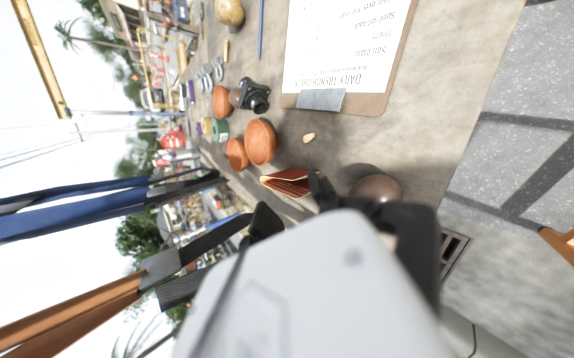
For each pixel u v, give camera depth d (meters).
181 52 4.084
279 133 0.362
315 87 0.256
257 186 0.503
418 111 0.163
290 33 0.270
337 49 0.213
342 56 0.210
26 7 1.917
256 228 0.113
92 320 0.156
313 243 0.050
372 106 0.196
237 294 0.052
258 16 0.331
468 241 0.678
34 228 0.258
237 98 0.398
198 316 0.056
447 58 0.136
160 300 0.194
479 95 0.126
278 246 0.060
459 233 0.698
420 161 0.171
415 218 0.053
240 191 0.630
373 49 0.179
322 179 0.117
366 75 0.192
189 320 0.059
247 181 0.556
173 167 7.809
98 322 0.155
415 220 0.053
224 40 0.483
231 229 0.291
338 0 0.195
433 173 0.164
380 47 0.173
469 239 0.676
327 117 0.256
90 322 0.154
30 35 2.007
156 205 0.432
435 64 0.143
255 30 0.350
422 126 0.163
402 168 0.187
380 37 0.170
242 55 0.416
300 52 0.263
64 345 0.135
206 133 0.720
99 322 0.155
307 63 0.257
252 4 0.338
